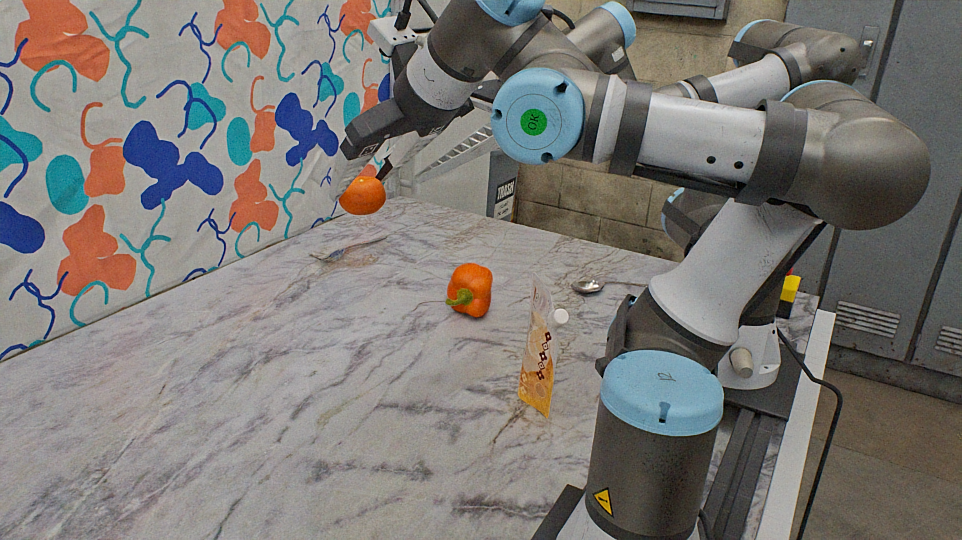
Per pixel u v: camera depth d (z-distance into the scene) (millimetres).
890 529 1834
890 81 2176
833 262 2414
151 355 1009
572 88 485
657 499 543
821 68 832
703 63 2844
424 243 1441
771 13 2675
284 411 908
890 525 1847
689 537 576
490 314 1179
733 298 613
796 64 834
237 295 1190
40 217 978
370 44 1510
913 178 457
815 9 2211
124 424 867
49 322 1026
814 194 477
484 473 823
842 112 485
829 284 2442
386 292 1231
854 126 458
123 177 1073
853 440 2171
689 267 627
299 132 1379
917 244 2277
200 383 954
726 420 945
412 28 1724
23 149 937
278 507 756
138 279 1142
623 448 540
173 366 987
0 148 913
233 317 1121
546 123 484
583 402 964
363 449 850
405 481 803
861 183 461
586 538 589
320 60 1391
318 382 972
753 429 873
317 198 1479
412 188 1802
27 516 725
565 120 481
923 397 2413
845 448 2132
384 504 769
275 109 1316
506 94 484
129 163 1077
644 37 2921
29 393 912
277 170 1358
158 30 1068
